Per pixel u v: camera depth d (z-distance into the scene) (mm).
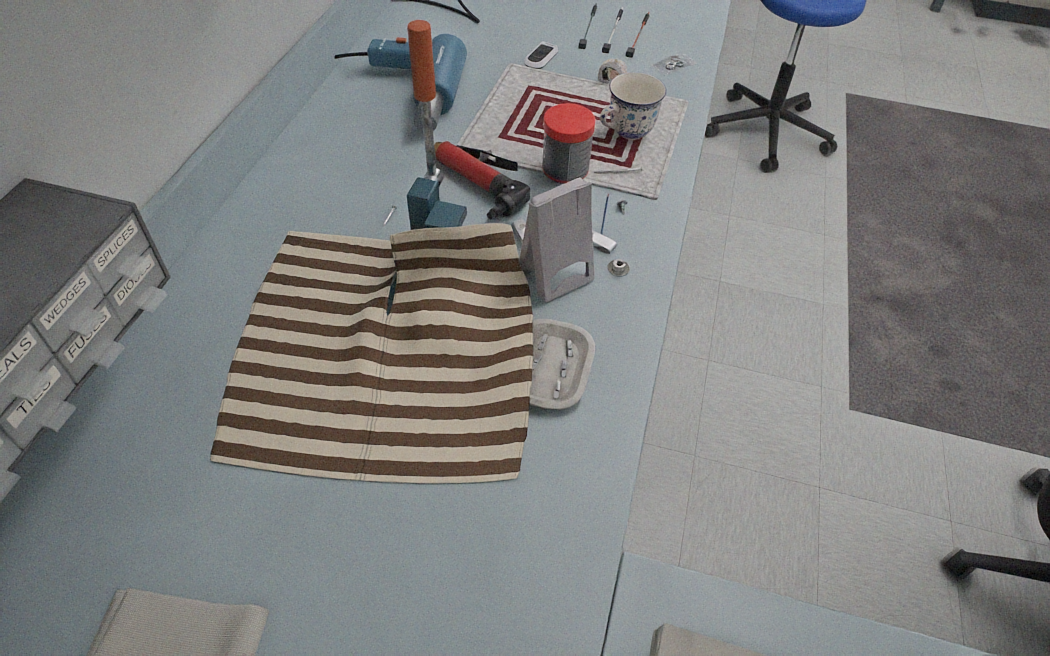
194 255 1030
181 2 951
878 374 2046
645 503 1779
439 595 739
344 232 1069
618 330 968
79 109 831
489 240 965
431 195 952
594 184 1154
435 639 712
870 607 1636
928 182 2598
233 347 929
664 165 1186
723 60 3081
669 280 1029
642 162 1189
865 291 2248
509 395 879
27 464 817
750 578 1669
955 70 3092
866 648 720
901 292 2251
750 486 1817
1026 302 2241
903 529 1758
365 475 819
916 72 3072
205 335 940
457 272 977
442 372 911
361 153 1187
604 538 783
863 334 2138
